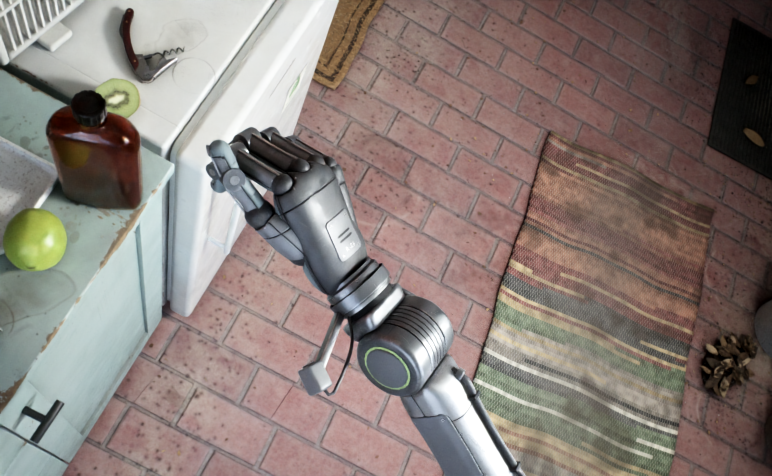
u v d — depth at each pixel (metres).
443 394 0.665
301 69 1.277
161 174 0.910
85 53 0.962
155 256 1.178
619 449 1.893
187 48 1.009
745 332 2.156
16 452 0.981
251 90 1.018
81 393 1.238
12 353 0.787
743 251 2.268
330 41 2.103
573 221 2.118
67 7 0.953
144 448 1.577
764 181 2.406
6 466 0.969
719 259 2.229
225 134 0.983
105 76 0.959
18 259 0.778
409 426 1.762
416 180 2.023
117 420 1.584
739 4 2.703
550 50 2.347
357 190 1.958
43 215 0.791
